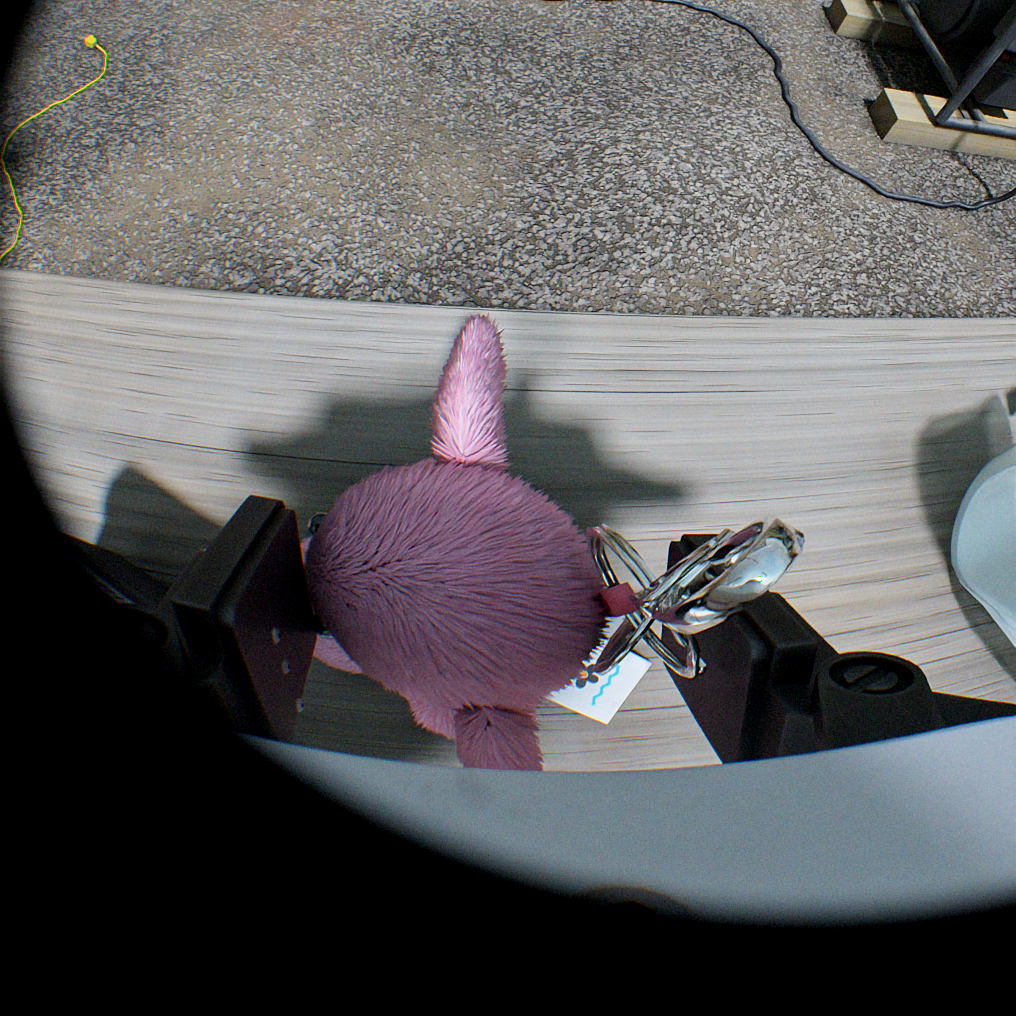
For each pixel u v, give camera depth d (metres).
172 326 0.181
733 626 0.075
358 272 1.115
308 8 1.481
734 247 1.469
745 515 0.225
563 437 0.221
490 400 0.120
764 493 0.233
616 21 1.853
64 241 0.839
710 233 1.471
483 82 1.528
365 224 1.181
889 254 1.612
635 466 0.223
